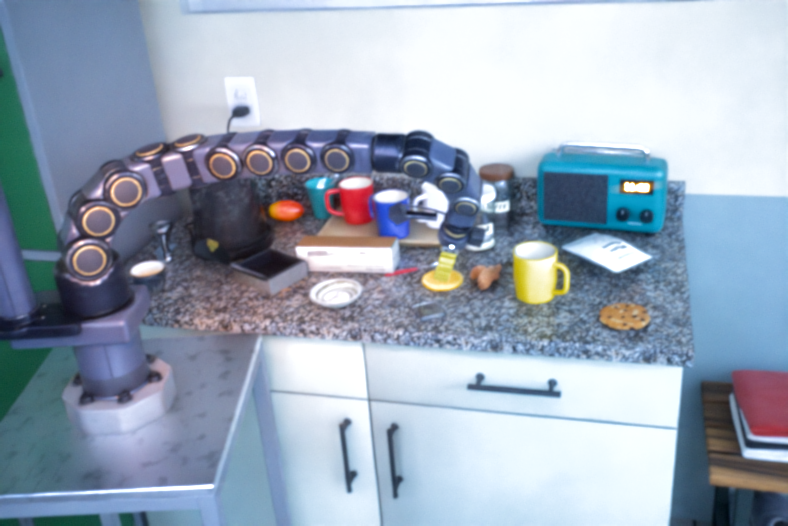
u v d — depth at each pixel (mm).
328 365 1600
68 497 1175
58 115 1616
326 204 1903
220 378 1406
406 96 1880
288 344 1602
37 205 1639
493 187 1723
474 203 1220
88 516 2009
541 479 1594
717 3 1641
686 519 2192
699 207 1826
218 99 1997
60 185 1631
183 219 2014
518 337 1436
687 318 1454
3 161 1613
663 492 1538
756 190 1780
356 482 1713
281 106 1965
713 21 1657
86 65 1691
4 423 1332
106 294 1228
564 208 1772
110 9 1759
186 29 1939
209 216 1761
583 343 1405
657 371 1433
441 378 1549
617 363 1445
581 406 1501
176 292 1673
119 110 1807
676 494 2168
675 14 1669
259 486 1786
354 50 1863
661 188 1689
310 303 1595
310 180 1963
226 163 1205
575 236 1781
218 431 1276
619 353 1392
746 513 1708
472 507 1666
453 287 1604
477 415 1565
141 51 1876
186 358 1470
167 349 1502
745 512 1708
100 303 1227
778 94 1686
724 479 1674
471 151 1898
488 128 1865
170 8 1927
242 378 1401
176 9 1924
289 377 1636
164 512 1896
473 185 1209
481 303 1550
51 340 1235
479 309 1531
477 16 1765
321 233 1840
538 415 1538
